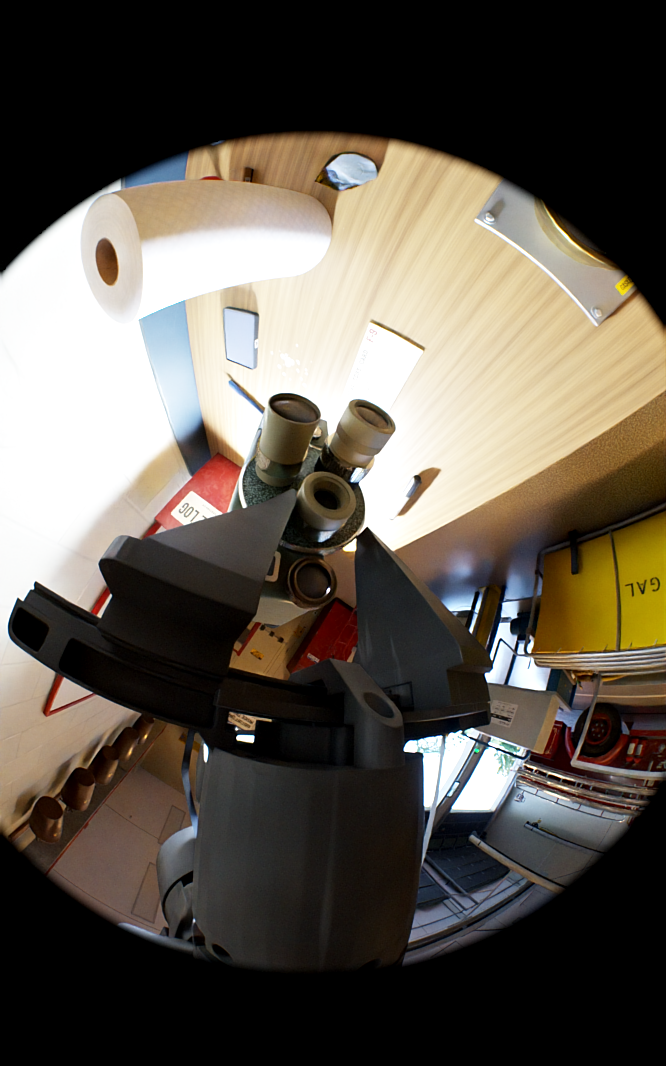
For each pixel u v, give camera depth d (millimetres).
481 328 138
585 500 692
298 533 112
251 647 4834
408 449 336
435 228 66
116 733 1340
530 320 96
